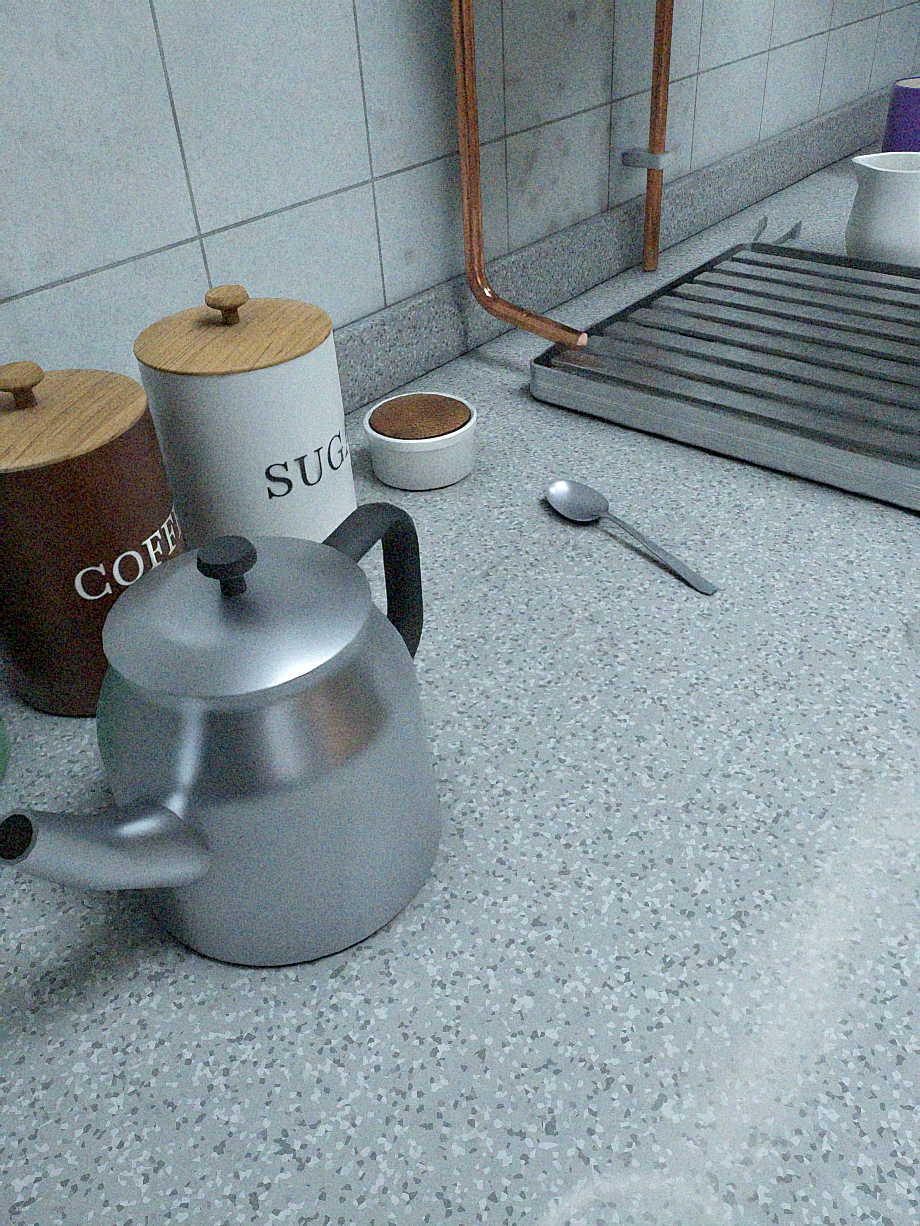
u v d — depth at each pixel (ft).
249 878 1.091
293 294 2.197
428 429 2.024
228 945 1.164
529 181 2.681
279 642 1.030
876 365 2.251
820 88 3.816
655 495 2.018
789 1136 0.997
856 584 1.735
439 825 1.315
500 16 2.380
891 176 2.780
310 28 1.990
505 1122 1.024
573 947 1.185
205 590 1.098
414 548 1.416
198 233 1.960
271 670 1.009
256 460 1.618
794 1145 0.989
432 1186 0.978
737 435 2.070
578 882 1.261
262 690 0.997
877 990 1.118
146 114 1.792
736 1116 1.015
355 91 2.130
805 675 1.552
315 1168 0.998
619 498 2.017
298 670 1.013
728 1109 1.022
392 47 2.165
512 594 1.770
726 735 1.456
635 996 1.129
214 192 1.955
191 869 1.061
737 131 3.445
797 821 1.319
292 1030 1.120
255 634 1.034
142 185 1.834
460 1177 0.983
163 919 1.212
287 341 1.583
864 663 1.567
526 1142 1.007
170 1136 1.032
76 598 1.436
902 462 2.039
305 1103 1.052
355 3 2.051
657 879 1.257
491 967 1.170
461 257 2.580
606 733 1.474
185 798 1.035
